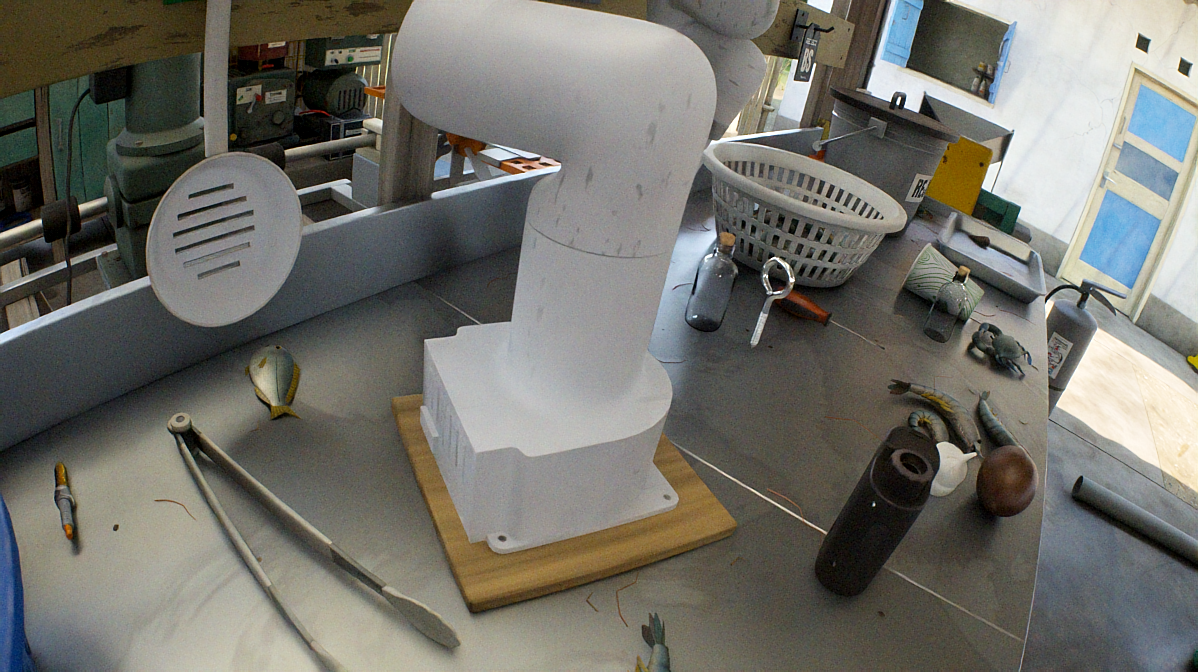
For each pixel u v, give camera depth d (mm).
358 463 397
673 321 648
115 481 315
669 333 625
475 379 360
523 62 267
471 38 270
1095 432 2337
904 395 612
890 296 834
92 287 1790
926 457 357
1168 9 2970
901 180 1008
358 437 418
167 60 667
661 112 266
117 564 267
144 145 699
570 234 298
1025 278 1095
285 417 415
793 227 828
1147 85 3424
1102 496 1795
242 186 378
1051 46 3791
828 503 454
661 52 262
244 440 385
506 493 337
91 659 210
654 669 301
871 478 350
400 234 572
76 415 346
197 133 765
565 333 324
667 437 489
